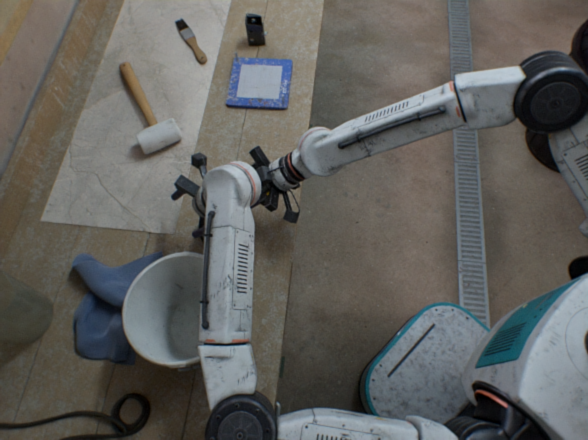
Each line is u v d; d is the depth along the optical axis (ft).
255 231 3.352
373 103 7.249
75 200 3.488
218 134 3.724
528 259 6.095
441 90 2.362
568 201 6.443
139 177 3.561
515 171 6.668
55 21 3.836
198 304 3.118
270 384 2.901
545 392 2.023
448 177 6.652
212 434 2.018
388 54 7.675
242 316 2.277
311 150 2.624
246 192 2.366
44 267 3.271
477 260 6.093
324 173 2.699
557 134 2.216
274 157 3.618
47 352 3.017
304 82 3.932
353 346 5.672
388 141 2.469
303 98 3.859
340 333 5.743
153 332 2.798
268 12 4.299
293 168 2.777
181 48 4.123
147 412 2.824
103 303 3.143
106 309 3.121
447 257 6.134
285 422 2.104
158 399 2.879
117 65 4.055
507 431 2.067
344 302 5.908
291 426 2.082
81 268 3.074
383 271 6.072
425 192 6.557
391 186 6.611
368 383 4.684
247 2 4.363
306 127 3.732
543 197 6.479
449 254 6.151
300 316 5.845
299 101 3.847
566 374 2.052
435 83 7.391
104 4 4.360
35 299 3.172
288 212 2.922
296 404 5.404
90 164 3.623
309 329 5.773
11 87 3.390
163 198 3.478
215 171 2.372
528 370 2.064
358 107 7.223
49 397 2.898
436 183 6.614
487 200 6.480
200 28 4.223
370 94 7.326
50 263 3.283
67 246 3.336
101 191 3.516
